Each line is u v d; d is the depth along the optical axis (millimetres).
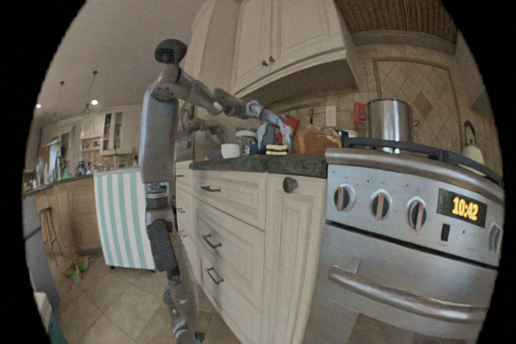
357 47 608
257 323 565
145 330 656
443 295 96
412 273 159
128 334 552
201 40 883
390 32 359
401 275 175
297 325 402
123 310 699
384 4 221
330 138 471
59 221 551
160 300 962
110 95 1751
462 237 78
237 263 621
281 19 638
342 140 518
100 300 626
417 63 339
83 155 1914
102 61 798
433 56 218
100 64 813
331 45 473
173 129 403
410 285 159
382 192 198
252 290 558
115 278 953
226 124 1106
